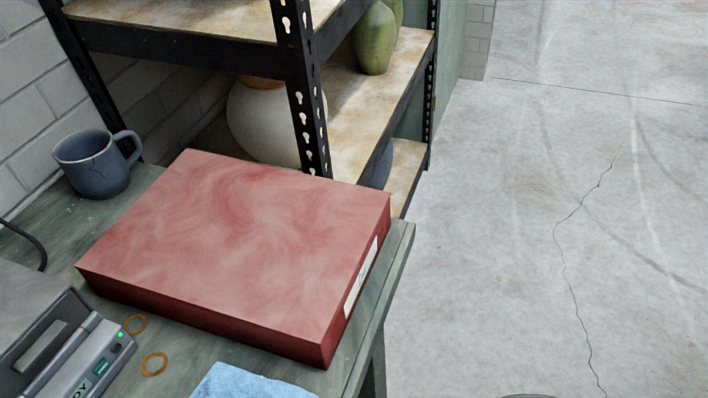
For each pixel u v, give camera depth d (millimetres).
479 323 1440
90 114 889
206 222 666
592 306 1467
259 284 590
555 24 2747
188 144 1177
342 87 1312
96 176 765
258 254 623
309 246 630
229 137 1174
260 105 902
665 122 2083
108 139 800
